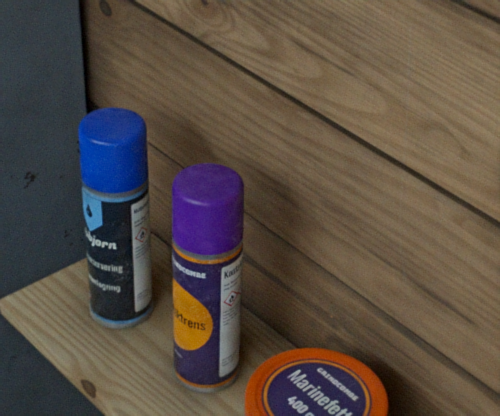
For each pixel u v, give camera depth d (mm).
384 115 814
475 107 744
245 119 944
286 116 900
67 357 998
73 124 1124
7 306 1048
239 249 896
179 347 953
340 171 874
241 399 965
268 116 918
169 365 994
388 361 924
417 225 830
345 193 880
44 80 1073
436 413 902
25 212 1137
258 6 876
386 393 944
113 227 960
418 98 781
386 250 869
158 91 1031
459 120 759
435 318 856
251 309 1056
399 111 800
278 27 867
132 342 1015
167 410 952
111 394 965
